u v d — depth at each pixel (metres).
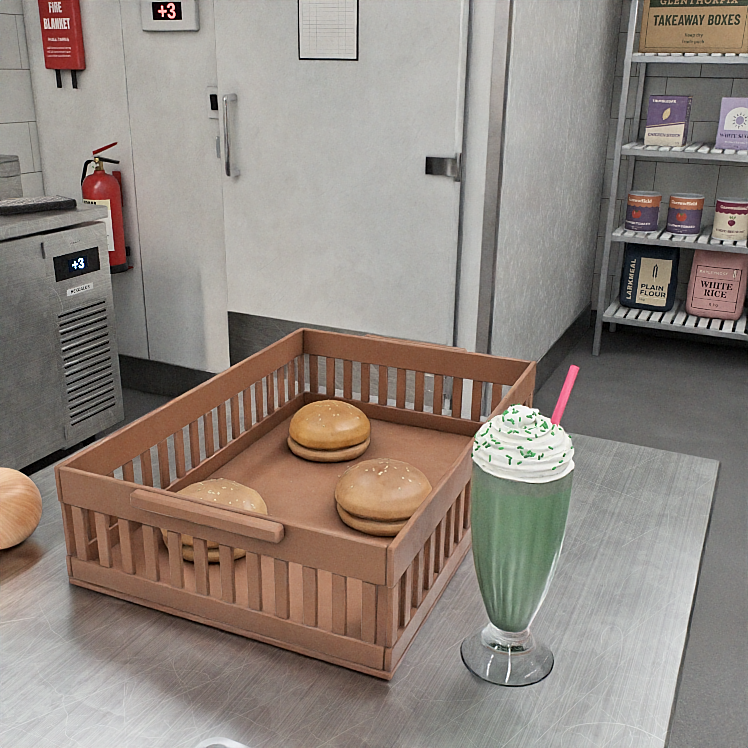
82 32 3.242
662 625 0.726
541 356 3.727
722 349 4.338
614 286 4.520
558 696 0.642
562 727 0.612
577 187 3.844
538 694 0.644
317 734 0.603
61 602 0.745
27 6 3.316
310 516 0.878
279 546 0.656
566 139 3.499
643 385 3.828
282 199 3.003
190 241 3.328
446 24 2.567
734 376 3.957
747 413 3.532
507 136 2.746
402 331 2.960
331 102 2.808
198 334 3.456
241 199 3.077
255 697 0.637
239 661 0.675
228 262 3.189
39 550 0.824
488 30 2.592
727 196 4.182
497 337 3.025
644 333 4.560
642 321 4.067
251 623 0.694
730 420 3.459
